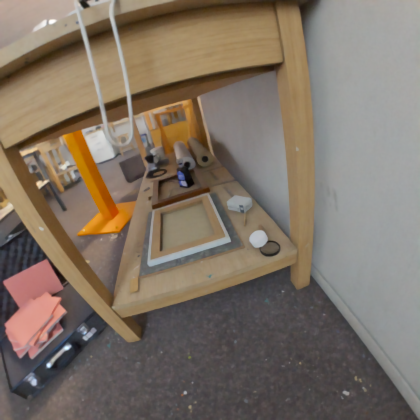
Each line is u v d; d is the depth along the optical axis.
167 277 0.651
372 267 0.434
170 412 0.462
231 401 0.468
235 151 1.378
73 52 0.283
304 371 0.494
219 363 0.574
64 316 0.718
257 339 0.618
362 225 0.440
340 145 0.434
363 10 0.230
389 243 0.367
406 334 0.344
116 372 0.586
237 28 0.326
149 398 0.503
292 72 0.380
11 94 0.281
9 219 2.662
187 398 0.493
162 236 0.847
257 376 0.516
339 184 0.484
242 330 0.658
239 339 0.632
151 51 0.318
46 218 0.422
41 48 0.240
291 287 0.760
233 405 0.457
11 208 1.351
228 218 0.856
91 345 0.690
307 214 0.570
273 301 0.728
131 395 0.514
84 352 0.664
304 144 0.466
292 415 0.402
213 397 0.486
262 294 0.767
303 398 0.432
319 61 0.386
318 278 0.723
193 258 0.693
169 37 0.313
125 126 4.630
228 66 0.360
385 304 0.406
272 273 0.843
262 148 0.908
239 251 0.685
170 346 0.653
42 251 0.837
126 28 0.288
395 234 0.346
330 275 0.647
